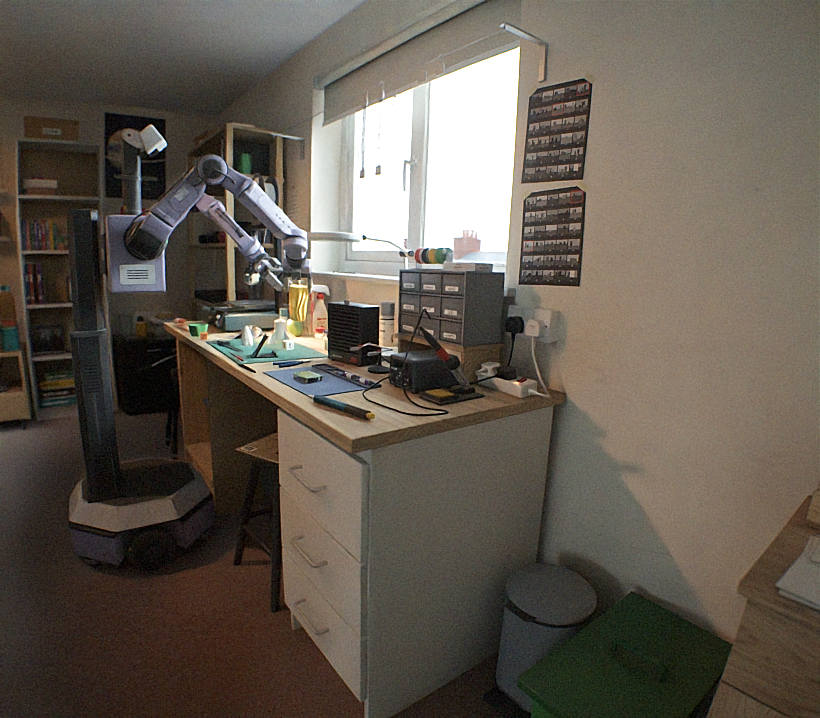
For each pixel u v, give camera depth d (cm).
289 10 188.9
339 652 108.9
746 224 88.3
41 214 291.9
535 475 126.6
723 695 60.7
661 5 94.2
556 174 121.8
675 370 103.1
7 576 145.5
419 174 190.3
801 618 51.7
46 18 174.1
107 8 175.4
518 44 130.8
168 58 234.8
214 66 249.0
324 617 113.4
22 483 210.8
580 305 120.6
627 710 78.7
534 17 120.6
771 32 78.3
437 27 156.9
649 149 101.9
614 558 119.4
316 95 222.7
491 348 133.0
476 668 126.9
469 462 109.2
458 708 113.8
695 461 101.2
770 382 87.9
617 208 109.8
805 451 83.6
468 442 107.7
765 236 85.8
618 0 101.7
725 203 90.9
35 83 251.5
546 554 137.2
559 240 123.4
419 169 189.9
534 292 131.6
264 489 210.1
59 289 307.8
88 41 205.2
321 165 231.8
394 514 98.0
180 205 137.2
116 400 322.1
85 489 162.4
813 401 82.0
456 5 143.7
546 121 122.2
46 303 293.0
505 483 119.1
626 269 109.8
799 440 84.4
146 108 319.8
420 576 106.5
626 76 103.4
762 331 88.2
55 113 285.5
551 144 121.9
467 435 107.0
